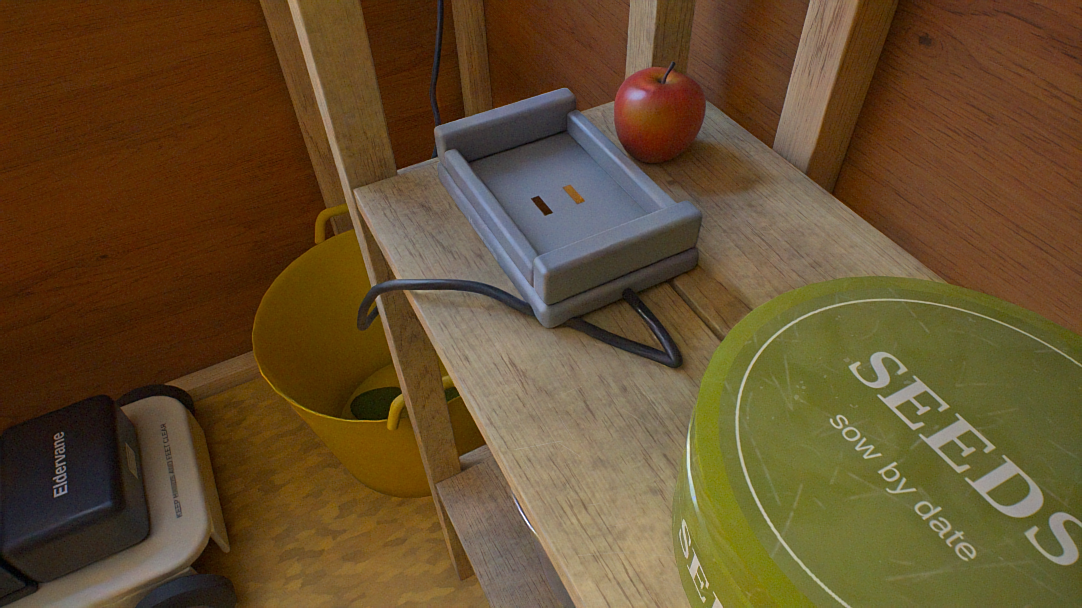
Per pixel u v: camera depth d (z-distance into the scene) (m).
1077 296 0.408
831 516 0.247
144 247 1.096
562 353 0.405
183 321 1.219
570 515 0.338
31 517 0.892
